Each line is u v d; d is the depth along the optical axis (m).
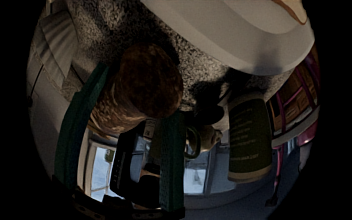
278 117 0.499
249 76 0.068
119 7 0.052
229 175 0.071
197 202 1.011
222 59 0.059
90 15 0.051
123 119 0.069
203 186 1.314
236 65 0.059
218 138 0.239
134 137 0.288
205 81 0.105
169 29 0.067
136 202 0.145
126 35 0.075
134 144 0.277
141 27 0.068
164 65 0.065
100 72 0.056
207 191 1.157
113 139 0.464
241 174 0.053
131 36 0.076
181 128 0.169
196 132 0.159
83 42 0.081
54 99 0.088
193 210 0.860
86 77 0.175
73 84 0.181
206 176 1.455
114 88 0.061
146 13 0.058
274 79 0.066
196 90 0.122
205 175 1.480
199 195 1.131
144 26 0.067
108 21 0.062
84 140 0.229
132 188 0.178
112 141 0.450
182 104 0.161
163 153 0.065
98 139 0.324
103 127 0.076
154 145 0.150
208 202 0.963
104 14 0.055
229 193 0.974
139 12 0.057
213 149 1.752
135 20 0.063
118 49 0.090
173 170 0.050
